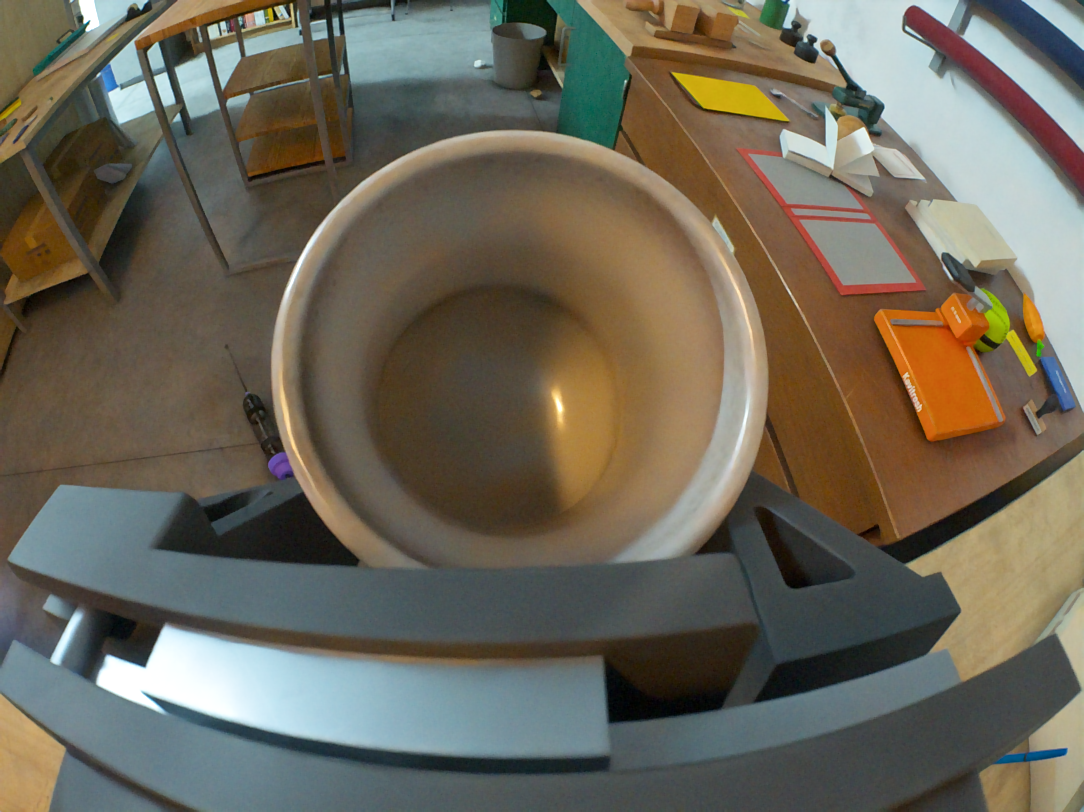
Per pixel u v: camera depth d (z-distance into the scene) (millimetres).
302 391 68
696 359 93
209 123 2145
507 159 80
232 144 1649
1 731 203
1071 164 445
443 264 104
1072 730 254
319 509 65
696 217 80
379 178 72
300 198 1837
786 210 668
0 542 984
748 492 81
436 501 149
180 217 1757
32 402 1259
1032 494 477
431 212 87
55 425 1238
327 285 75
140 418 1308
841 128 792
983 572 418
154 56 2402
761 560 67
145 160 1641
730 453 77
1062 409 560
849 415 506
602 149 79
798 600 60
